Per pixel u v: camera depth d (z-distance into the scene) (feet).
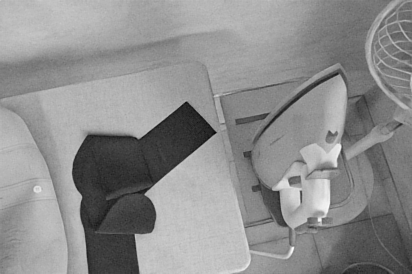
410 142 4.155
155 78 2.159
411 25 3.301
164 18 2.427
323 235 4.733
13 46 2.369
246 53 3.138
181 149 2.041
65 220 1.943
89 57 2.680
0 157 1.830
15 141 1.870
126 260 1.886
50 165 2.020
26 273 1.717
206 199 1.978
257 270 4.616
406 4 2.927
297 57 3.428
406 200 4.471
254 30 2.811
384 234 4.742
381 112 4.625
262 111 2.205
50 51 2.507
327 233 4.740
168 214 1.956
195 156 2.039
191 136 2.061
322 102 1.311
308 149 1.417
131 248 1.900
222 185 1.998
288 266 4.631
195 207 1.966
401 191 4.540
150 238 1.923
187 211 1.960
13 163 1.853
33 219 1.818
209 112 2.107
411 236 4.487
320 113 1.324
